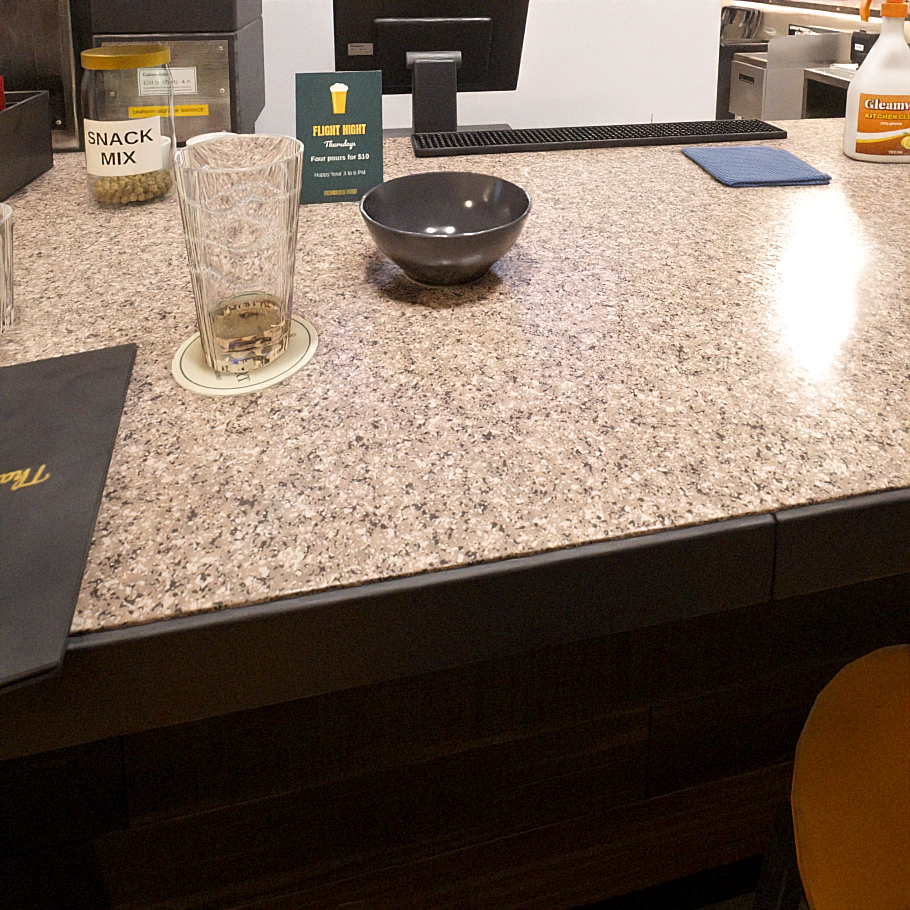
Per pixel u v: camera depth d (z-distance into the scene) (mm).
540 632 315
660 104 1730
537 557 314
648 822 730
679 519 334
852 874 496
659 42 1708
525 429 397
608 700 699
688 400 424
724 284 575
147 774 605
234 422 400
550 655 677
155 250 630
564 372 452
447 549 316
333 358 465
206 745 613
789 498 348
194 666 282
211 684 285
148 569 304
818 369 458
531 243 653
